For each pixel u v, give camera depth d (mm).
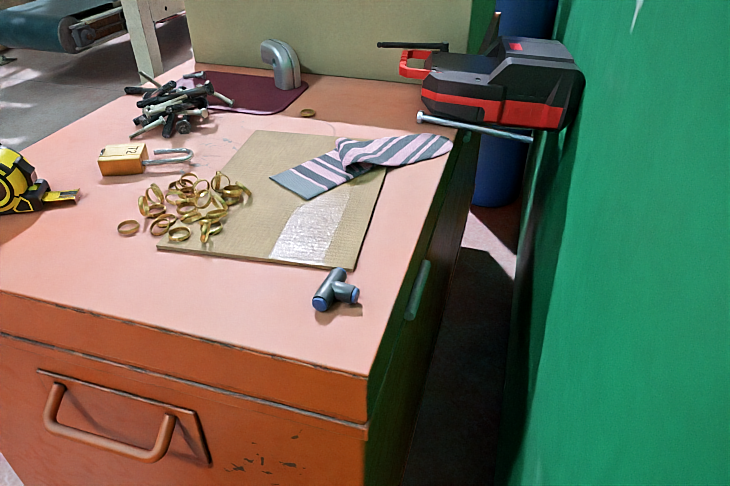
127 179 569
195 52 886
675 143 253
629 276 292
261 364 380
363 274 439
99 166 566
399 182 564
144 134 662
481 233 1534
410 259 456
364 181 558
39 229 491
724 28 216
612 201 368
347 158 559
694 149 226
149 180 567
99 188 553
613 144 399
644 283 263
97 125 684
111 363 451
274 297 415
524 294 967
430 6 740
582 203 495
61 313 417
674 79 273
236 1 815
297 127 680
